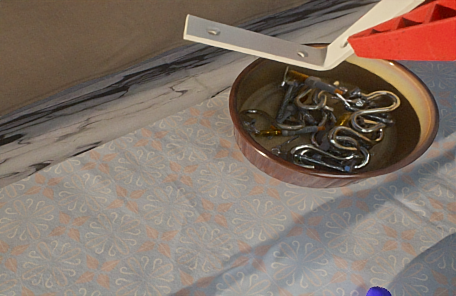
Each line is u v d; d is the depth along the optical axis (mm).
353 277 299
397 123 356
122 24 350
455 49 139
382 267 303
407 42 152
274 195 336
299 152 335
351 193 337
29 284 296
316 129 337
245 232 319
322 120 350
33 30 306
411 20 158
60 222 323
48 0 284
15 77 344
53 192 338
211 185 342
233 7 413
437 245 312
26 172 350
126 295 292
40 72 357
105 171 349
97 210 329
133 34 372
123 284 296
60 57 352
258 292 293
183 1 362
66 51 348
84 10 310
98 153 360
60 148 363
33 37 313
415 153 276
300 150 336
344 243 313
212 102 391
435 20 144
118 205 332
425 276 299
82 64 376
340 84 389
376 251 310
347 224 322
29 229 320
